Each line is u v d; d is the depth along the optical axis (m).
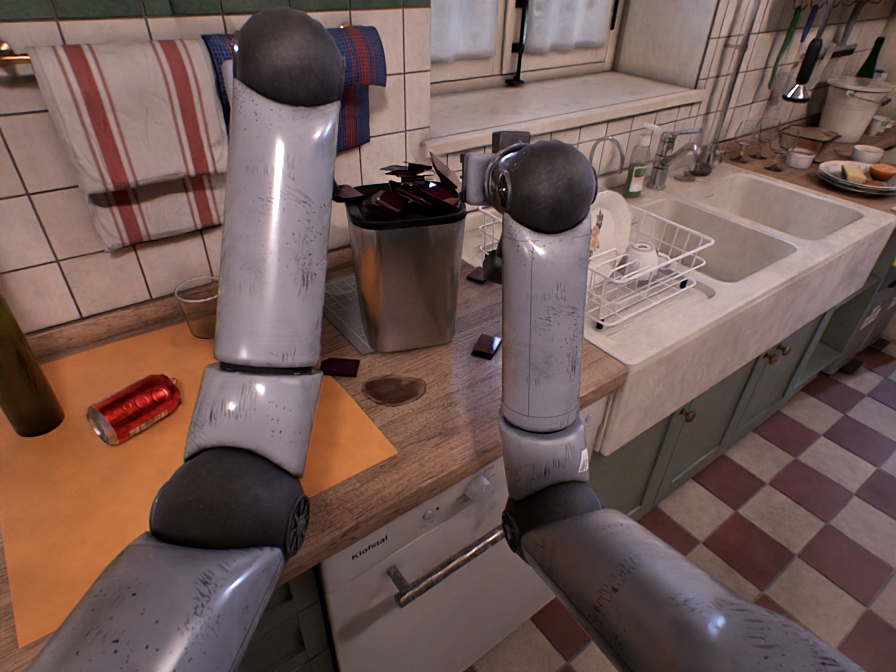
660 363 1.066
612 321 1.144
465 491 0.892
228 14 0.891
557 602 1.578
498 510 1.013
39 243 0.885
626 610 0.368
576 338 0.485
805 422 2.213
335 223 1.192
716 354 1.231
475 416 0.881
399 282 0.914
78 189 0.881
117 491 0.742
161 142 0.841
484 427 0.862
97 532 0.692
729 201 1.901
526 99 1.570
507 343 0.498
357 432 0.843
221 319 0.388
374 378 0.948
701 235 1.198
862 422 2.225
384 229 0.848
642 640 0.348
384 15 1.041
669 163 1.606
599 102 1.570
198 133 0.862
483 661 1.444
